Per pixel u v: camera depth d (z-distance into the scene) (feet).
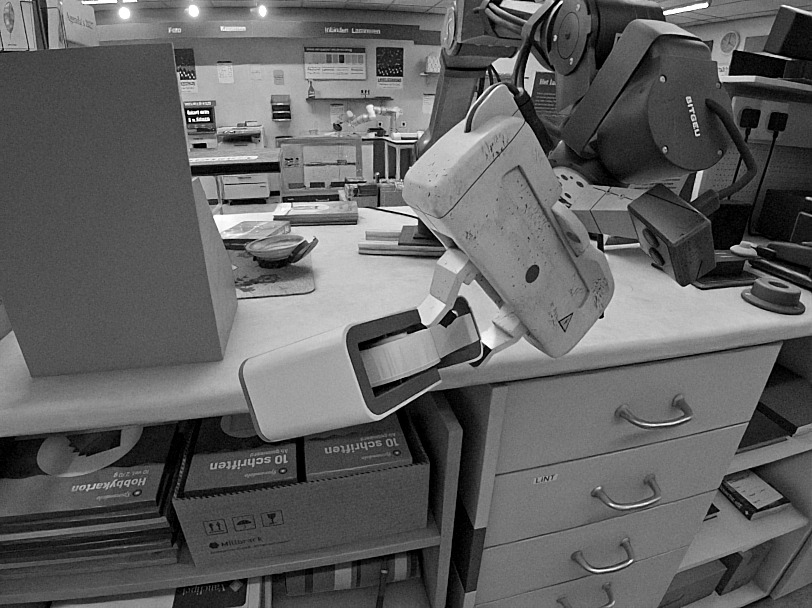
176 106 1.181
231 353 1.577
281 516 1.765
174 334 1.456
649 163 0.765
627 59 0.756
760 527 3.181
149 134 1.194
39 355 1.378
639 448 2.036
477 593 2.254
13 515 1.553
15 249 1.230
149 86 1.144
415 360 0.741
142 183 1.243
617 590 2.622
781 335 1.874
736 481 3.523
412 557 2.364
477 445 1.807
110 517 1.632
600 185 0.903
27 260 1.251
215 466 1.784
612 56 0.783
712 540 3.108
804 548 3.300
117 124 1.164
